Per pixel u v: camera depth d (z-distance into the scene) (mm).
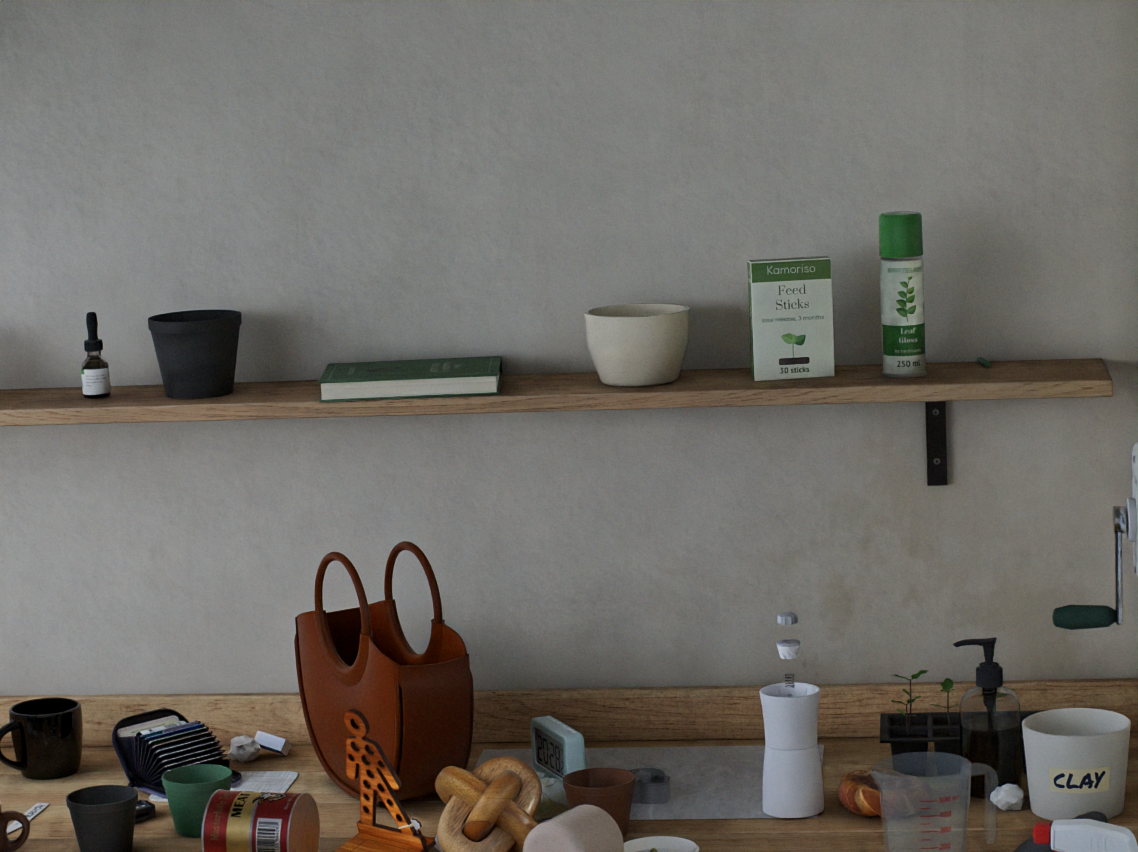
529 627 3648
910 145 3498
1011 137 3484
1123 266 3496
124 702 3698
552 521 3622
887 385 3378
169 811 3423
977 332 3528
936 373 3449
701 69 3509
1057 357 3523
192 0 3559
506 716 3648
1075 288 3506
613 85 3523
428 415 3616
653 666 3640
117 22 3573
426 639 3665
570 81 3528
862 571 3592
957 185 3500
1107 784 3221
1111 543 3554
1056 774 3220
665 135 3527
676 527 3607
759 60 3500
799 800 3284
